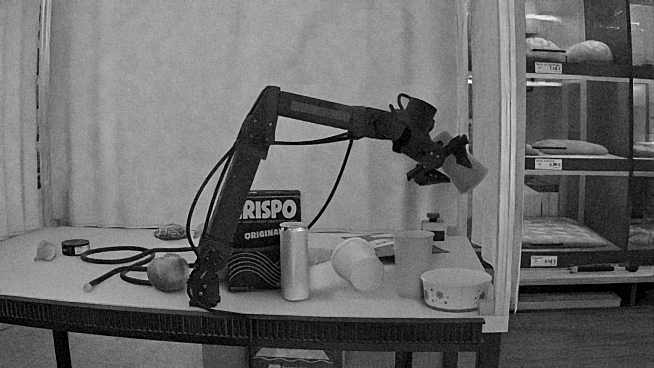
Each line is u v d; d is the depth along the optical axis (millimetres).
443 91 2072
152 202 2237
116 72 2191
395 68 2078
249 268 1442
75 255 1773
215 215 1317
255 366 2365
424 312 1284
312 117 1336
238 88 2153
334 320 1255
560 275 2197
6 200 2035
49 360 3309
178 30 2142
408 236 1440
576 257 2296
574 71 2219
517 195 1301
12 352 3373
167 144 2195
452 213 2125
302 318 1268
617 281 2140
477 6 1838
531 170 2275
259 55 2122
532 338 2349
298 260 1361
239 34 2133
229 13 2118
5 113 2011
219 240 1323
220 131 2173
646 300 2216
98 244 1946
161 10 2150
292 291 1367
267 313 1295
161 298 1383
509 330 2356
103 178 2219
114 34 2177
